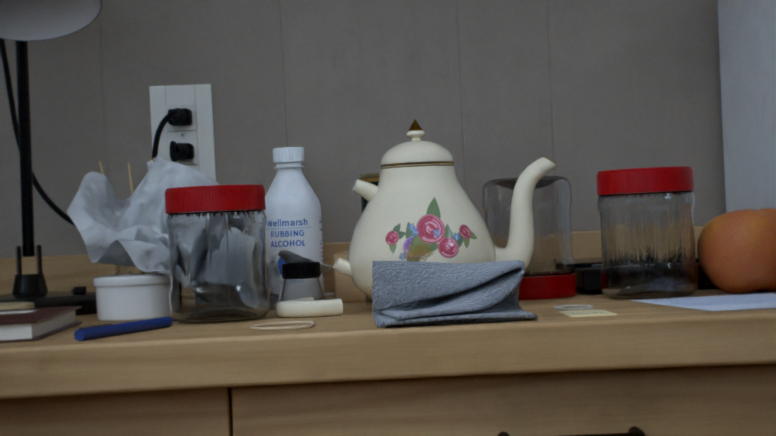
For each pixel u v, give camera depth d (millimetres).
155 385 1007
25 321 1068
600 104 1603
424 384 1043
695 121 1602
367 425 1044
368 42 1605
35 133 1609
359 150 1606
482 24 1604
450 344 1005
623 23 1603
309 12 1606
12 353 1008
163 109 1602
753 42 1428
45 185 1609
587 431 1042
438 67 1605
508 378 1043
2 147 1609
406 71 1605
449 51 1605
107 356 1007
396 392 1043
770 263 1229
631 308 1119
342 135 1606
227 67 1607
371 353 1005
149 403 1047
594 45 1603
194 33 1607
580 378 1042
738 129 1504
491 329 1005
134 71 1608
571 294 1326
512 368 1005
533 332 1004
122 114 1608
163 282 1288
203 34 1607
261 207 1198
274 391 1044
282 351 1006
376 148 1605
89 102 1608
